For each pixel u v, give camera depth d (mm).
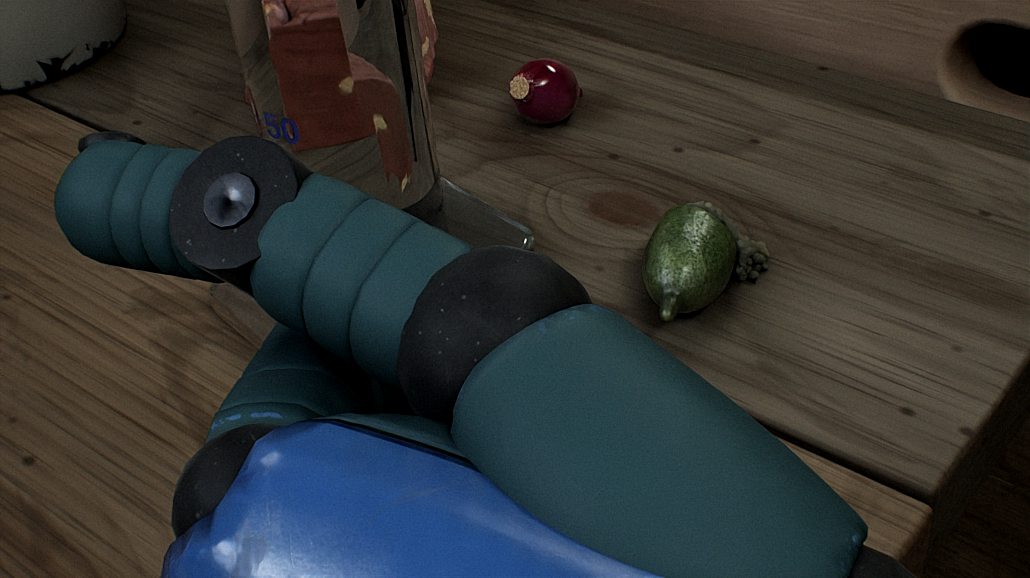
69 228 155
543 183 360
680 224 304
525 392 119
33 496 280
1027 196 336
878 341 296
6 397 307
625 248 333
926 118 370
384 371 136
